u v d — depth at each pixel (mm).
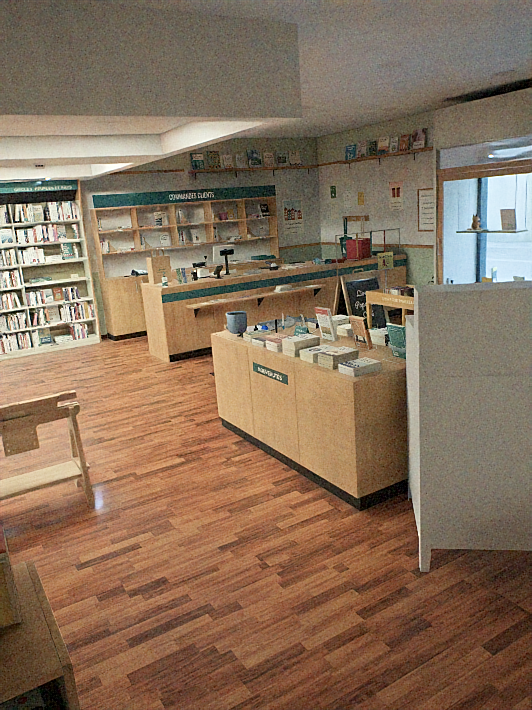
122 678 2301
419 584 2723
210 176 9190
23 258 7761
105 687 2263
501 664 2231
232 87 3446
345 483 3440
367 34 3946
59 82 2958
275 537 3195
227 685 2229
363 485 3370
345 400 3282
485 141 6569
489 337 2482
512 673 2186
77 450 3683
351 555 2983
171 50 3223
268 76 3555
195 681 2260
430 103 7217
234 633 2498
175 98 3281
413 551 2977
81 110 3036
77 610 2720
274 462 4123
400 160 8501
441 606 2568
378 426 3349
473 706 2059
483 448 2613
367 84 5697
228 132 4271
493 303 2443
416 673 2219
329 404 3427
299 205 10138
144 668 2343
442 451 2645
